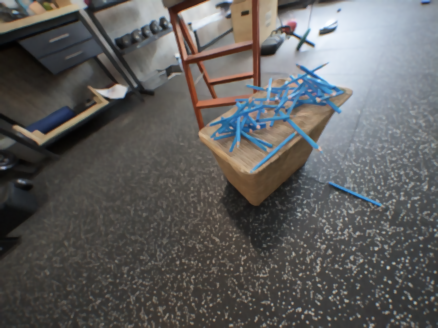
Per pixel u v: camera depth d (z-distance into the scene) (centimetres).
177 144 97.6
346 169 57.5
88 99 160.6
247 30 168.8
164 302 46.0
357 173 55.4
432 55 86.9
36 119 140.1
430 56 86.8
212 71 170.8
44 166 127.7
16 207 83.3
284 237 48.6
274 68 132.2
